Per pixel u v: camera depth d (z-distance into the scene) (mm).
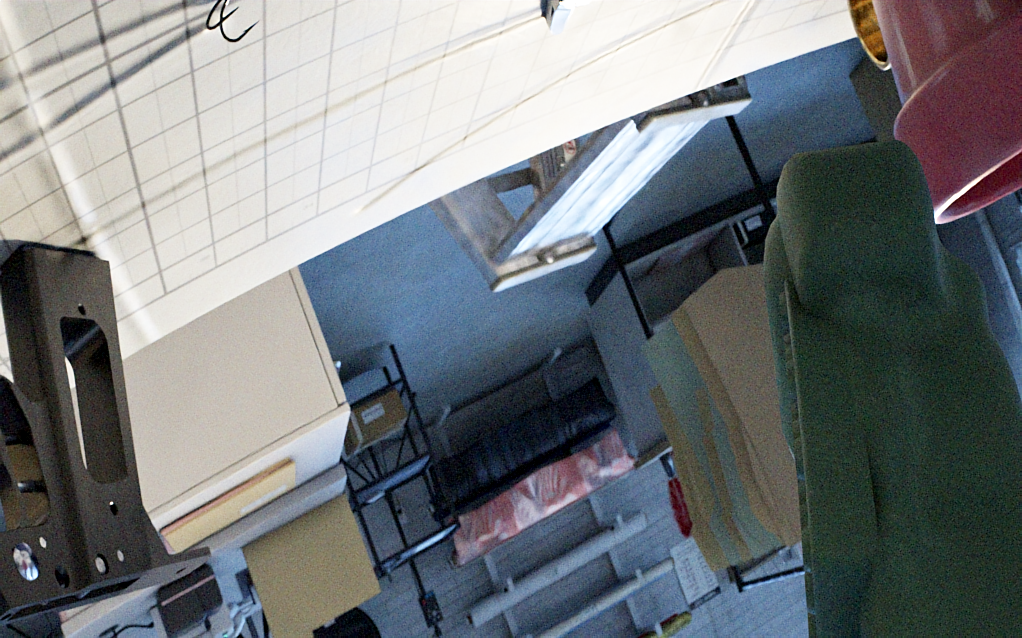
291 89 340
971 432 76
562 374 7639
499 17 362
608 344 5852
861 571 73
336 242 497
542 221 1355
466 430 7508
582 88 464
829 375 83
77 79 267
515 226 1419
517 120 465
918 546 71
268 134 361
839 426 80
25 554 289
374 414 4940
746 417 3381
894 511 74
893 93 3988
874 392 79
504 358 6602
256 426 1962
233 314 1966
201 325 1955
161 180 349
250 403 1962
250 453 1958
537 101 455
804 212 86
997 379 77
